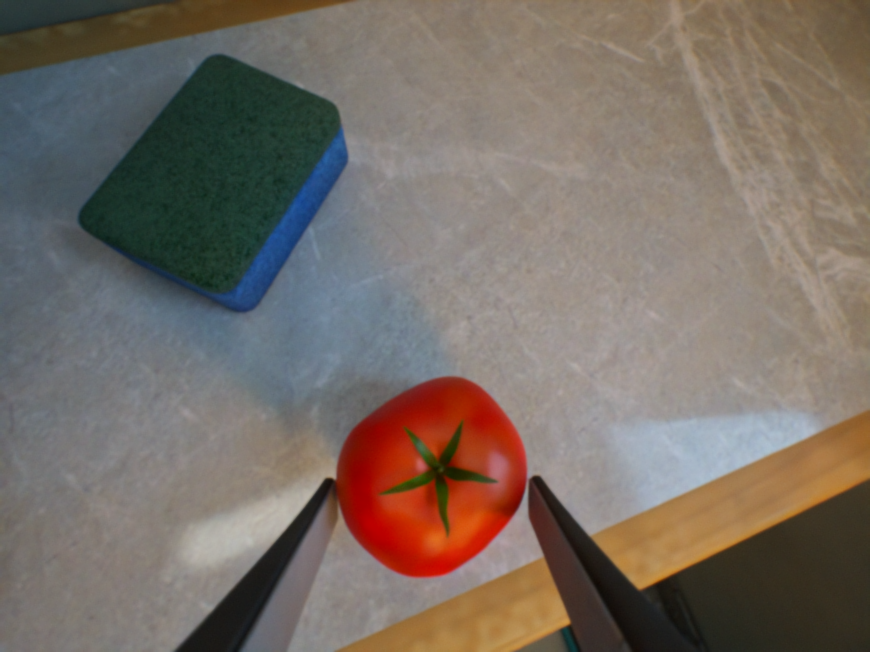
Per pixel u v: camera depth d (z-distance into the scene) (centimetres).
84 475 15.8
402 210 19.7
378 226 19.4
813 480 17.9
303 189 17.1
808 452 18.3
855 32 24.9
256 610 7.8
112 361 17.0
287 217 16.9
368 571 15.6
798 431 18.0
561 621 15.9
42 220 18.5
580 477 17.0
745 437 17.8
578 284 19.3
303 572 10.0
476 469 11.7
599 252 19.8
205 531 15.6
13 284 17.6
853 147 22.5
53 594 14.7
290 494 16.1
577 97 22.2
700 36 24.0
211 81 17.2
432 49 22.5
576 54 23.0
